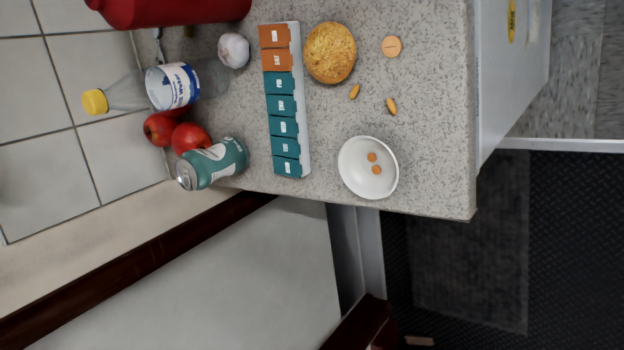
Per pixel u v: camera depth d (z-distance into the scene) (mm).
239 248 1181
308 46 487
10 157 608
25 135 622
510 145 1277
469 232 1461
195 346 1075
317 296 1543
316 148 580
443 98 446
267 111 571
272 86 549
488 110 566
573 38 1088
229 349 1180
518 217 1337
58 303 673
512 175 1302
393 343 1829
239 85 627
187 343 1053
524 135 1245
